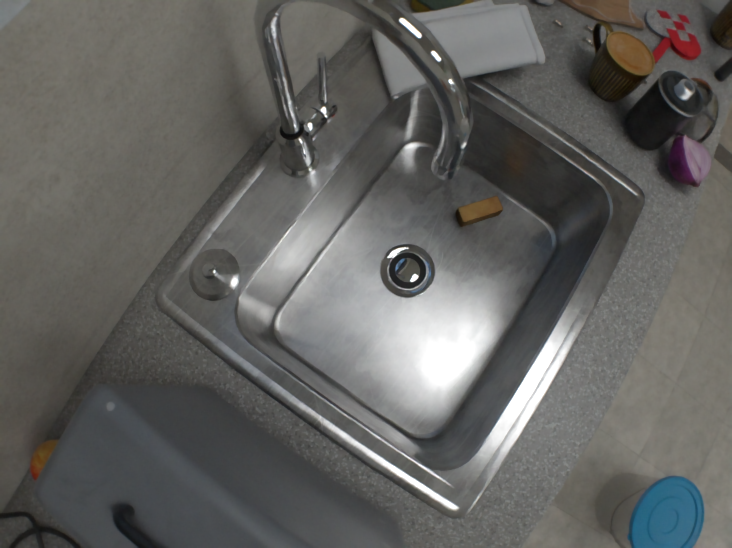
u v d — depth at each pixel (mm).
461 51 610
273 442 504
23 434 482
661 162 641
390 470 541
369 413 679
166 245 586
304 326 748
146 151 436
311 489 422
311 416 552
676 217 622
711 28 703
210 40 411
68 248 408
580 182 656
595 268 599
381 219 788
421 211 792
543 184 718
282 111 482
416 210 792
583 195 673
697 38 705
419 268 769
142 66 355
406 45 272
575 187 673
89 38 283
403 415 723
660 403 1454
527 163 700
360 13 267
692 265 1563
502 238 786
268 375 563
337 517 387
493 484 542
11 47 231
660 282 600
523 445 553
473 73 612
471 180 806
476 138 728
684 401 1456
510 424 556
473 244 782
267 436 512
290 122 506
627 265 604
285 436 550
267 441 490
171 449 292
